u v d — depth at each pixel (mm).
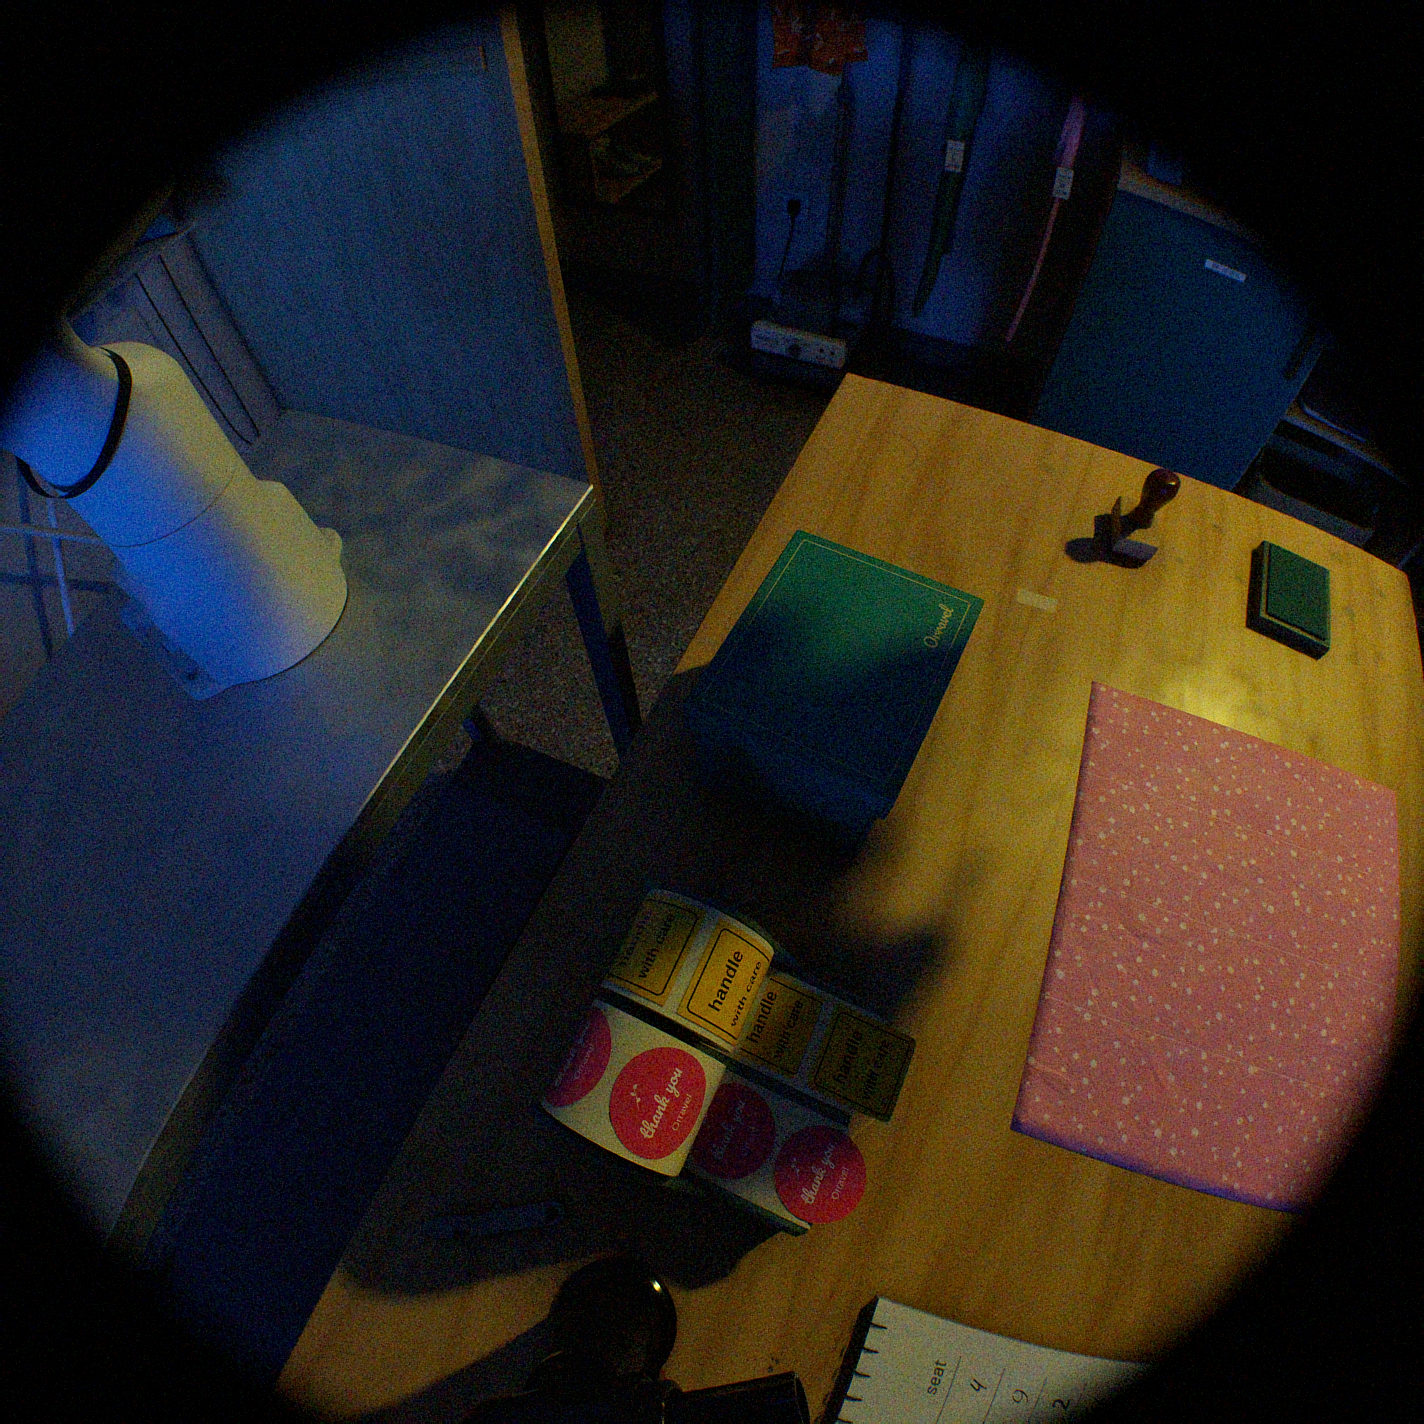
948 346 2060
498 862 1069
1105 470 591
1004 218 1673
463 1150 362
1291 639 493
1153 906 407
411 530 581
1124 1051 369
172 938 419
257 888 434
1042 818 438
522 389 1491
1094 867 421
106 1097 371
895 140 1507
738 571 547
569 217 2220
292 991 1294
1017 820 439
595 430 2037
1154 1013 377
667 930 297
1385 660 485
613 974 300
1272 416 1321
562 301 1275
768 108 1679
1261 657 490
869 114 1590
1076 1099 359
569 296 2430
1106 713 472
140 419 343
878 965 400
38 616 1510
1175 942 395
